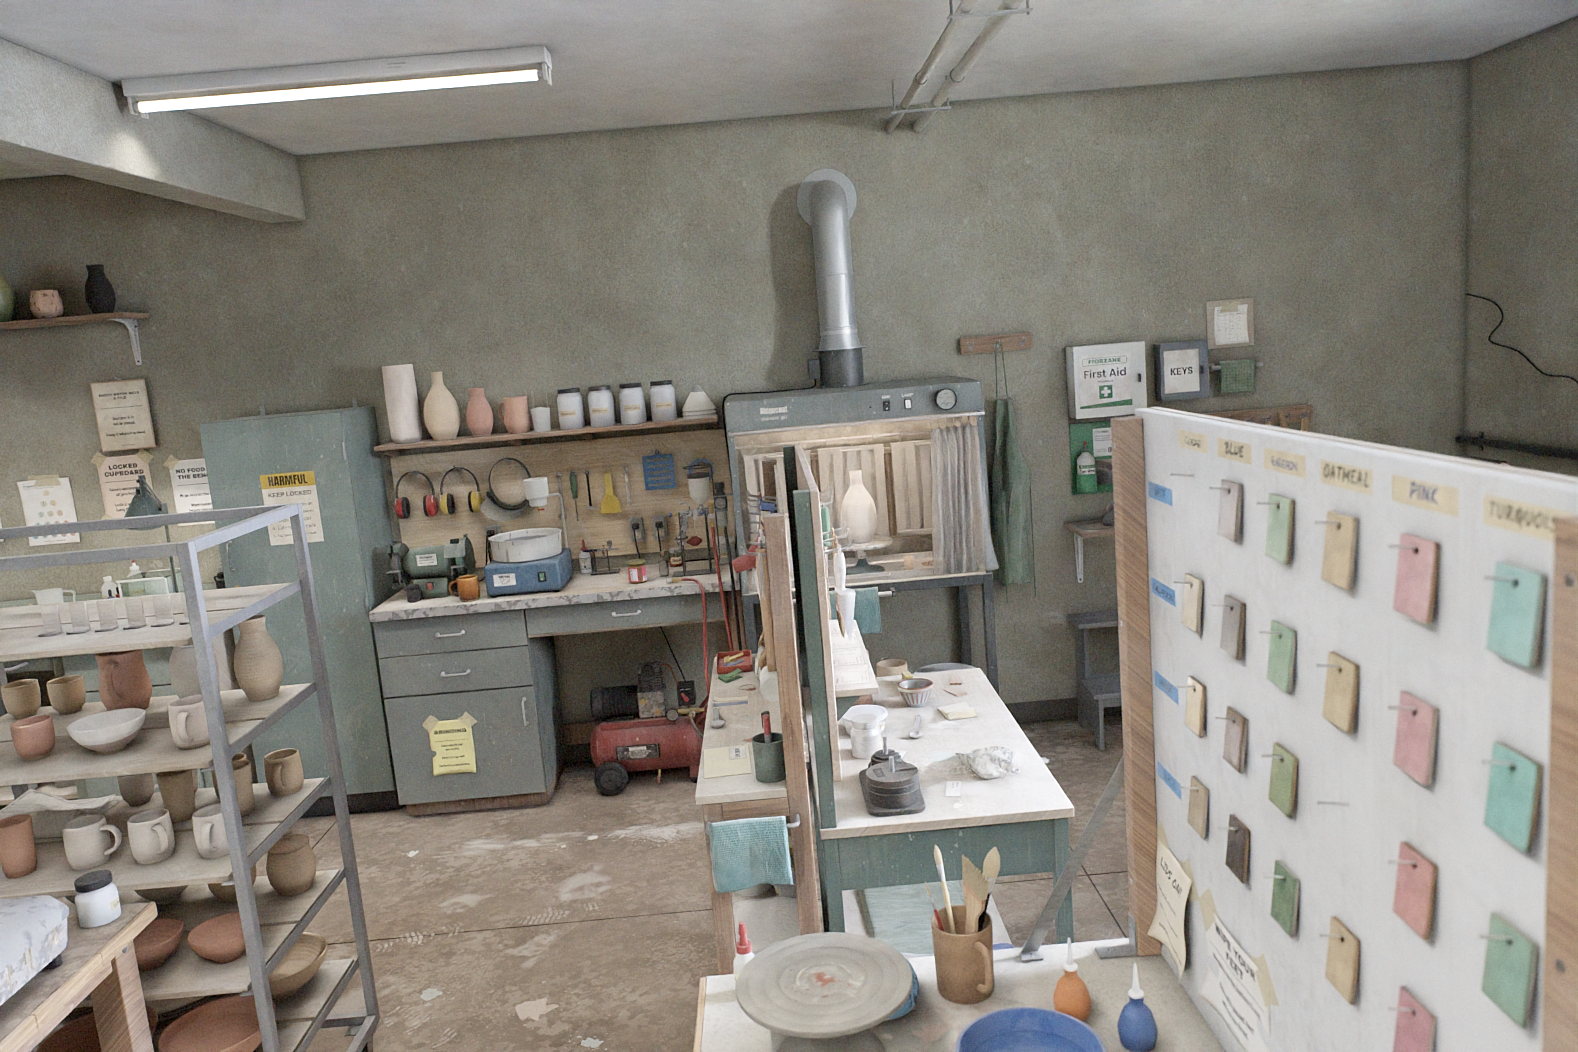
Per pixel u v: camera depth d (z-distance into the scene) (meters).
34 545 4.833
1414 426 4.913
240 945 2.470
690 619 4.461
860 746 2.673
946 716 2.902
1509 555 0.860
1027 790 2.421
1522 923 0.883
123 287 4.682
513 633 4.451
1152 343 4.828
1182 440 1.516
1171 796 1.687
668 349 4.779
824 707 2.276
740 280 4.742
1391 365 4.869
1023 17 3.442
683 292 4.744
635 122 4.533
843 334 4.601
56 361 4.721
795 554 3.203
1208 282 4.794
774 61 3.727
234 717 2.601
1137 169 4.714
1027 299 4.785
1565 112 4.156
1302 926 1.277
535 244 4.698
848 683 2.347
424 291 4.716
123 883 2.355
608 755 4.649
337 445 4.408
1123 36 3.790
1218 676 1.462
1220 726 1.470
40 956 1.981
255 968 2.370
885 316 4.781
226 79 3.289
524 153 4.640
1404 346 4.858
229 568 4.472
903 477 4.622
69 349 4.715
